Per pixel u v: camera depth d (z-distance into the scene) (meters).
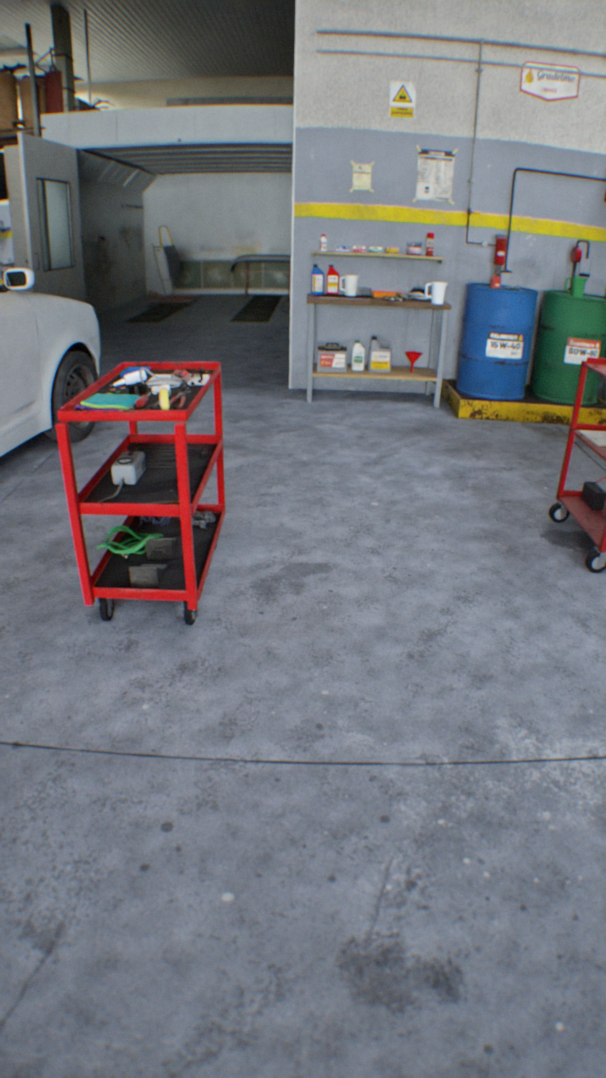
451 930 1.244
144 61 9.787
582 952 1.178
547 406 4.745
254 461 3.817
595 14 3.975
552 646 2.202
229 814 1.533
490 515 3.206
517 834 1.477
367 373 5.039
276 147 8.292
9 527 2.949
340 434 4.337
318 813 1.545
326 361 5.016
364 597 2.481
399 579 2.611
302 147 4.530
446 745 1.768
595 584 2.600
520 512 3.252
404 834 1.487
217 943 1.211
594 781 1.626
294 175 4.637
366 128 4.451
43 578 2.535
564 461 3.026
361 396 5.306
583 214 4.710
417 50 4.150
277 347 7.325
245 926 1.251
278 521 3.076
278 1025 1.056
